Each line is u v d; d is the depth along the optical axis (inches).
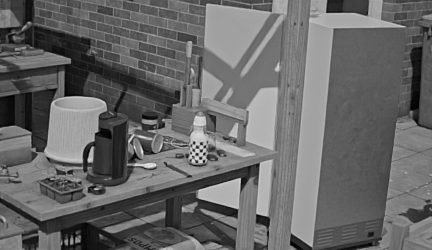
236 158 141.50
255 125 183.48
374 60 166.98
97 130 130.87
